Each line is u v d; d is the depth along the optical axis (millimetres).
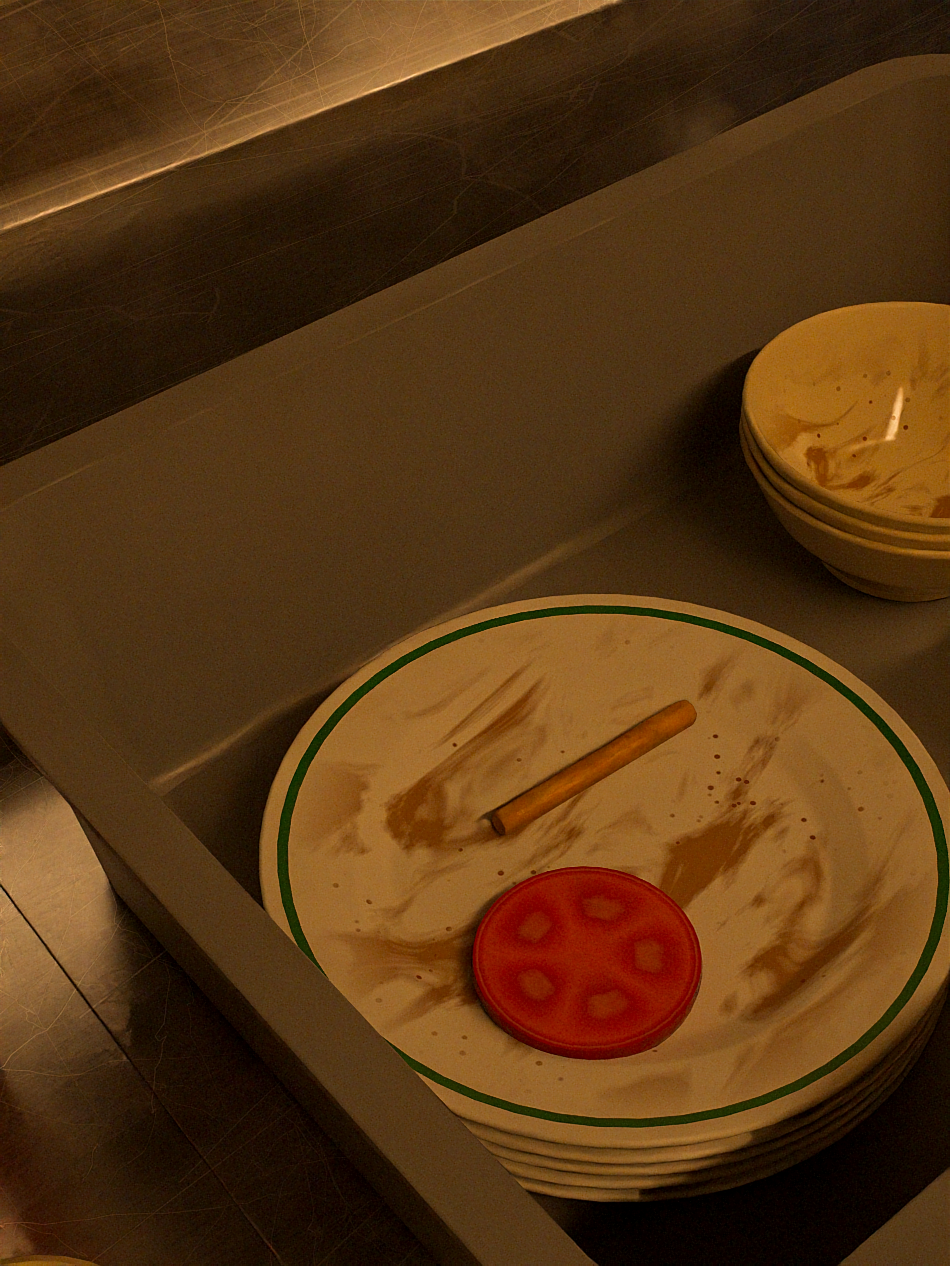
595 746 651
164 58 661
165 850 493
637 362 762
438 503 724
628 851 617
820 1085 537
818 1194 568
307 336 662
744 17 797
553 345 726
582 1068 549
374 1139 431
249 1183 577
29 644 618
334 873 602
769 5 802
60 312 661
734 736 653
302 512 680
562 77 750
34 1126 593
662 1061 552
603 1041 553
